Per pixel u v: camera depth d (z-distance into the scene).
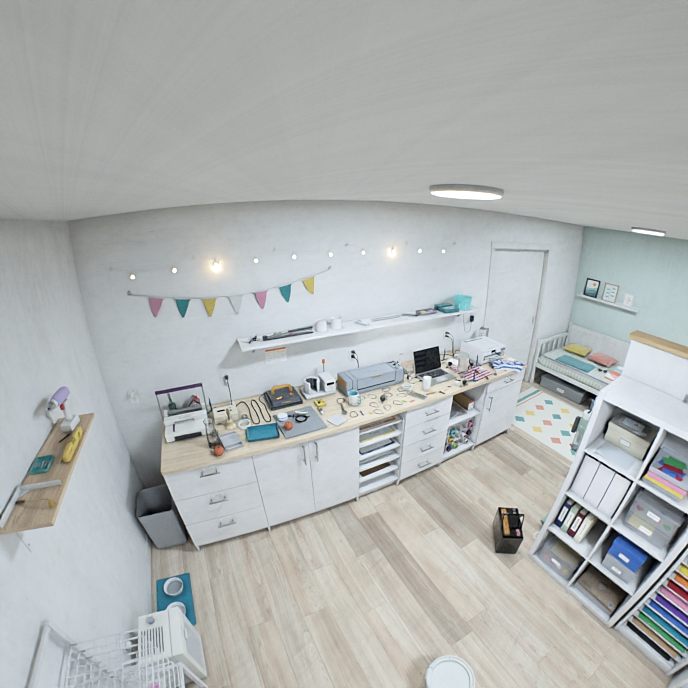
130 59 0.195
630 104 0.249
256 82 0.286
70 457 1.001
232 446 2.013
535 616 1.555
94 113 0.282
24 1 0.104
